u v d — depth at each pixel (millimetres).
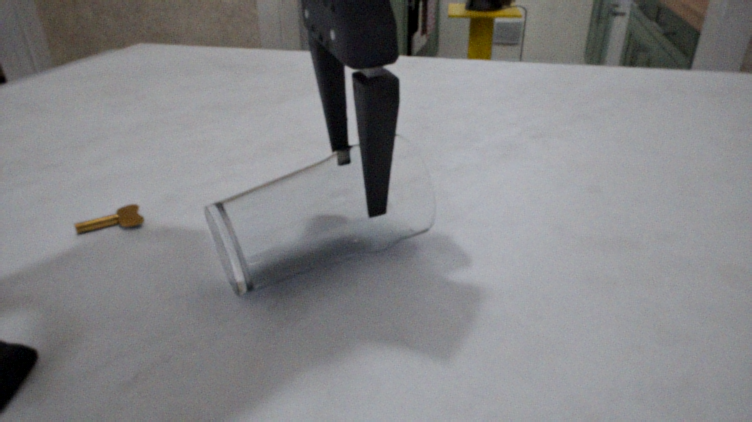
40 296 375
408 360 315
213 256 415
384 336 333
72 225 461
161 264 407
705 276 381
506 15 2100
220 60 976
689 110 692
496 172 539
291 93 788
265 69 913
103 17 1504
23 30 1363
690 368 306
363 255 412
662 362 310
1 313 359
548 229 441
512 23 4149
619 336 330
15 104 765
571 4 3982
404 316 349
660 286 372
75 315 356
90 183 533
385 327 340
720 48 1127
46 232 451
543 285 376
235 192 510
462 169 546
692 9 1397
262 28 1380
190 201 496
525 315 348
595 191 499
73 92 813
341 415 281
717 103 714
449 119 678
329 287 378
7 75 1441
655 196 488
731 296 361
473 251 415
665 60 1754
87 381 305
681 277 381
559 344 324
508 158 568
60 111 734
